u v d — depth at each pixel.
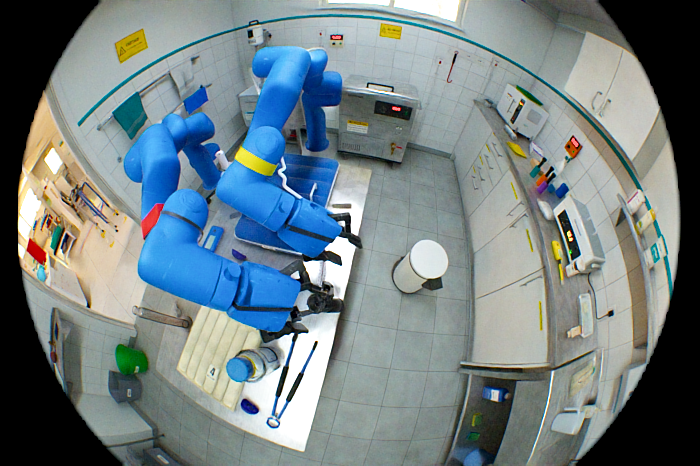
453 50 1.266
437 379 1.056
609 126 0.290
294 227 0.337
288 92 0.329
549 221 0.753
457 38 1.152
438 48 1.311
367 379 1.076
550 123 1.025
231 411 0.335
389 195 1.953
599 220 0.552
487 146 1.432
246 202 0.289
